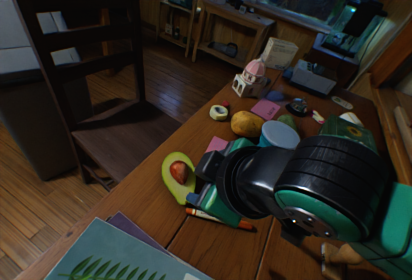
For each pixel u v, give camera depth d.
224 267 0.338
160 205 0.390
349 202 0.077
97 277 0.282
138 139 0.868
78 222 0.338
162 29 2.938
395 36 1.234
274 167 0.121
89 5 0.676
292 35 2.199
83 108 0.989
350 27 1.423
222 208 0.170
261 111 0.698
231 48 2.345
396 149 0.569
